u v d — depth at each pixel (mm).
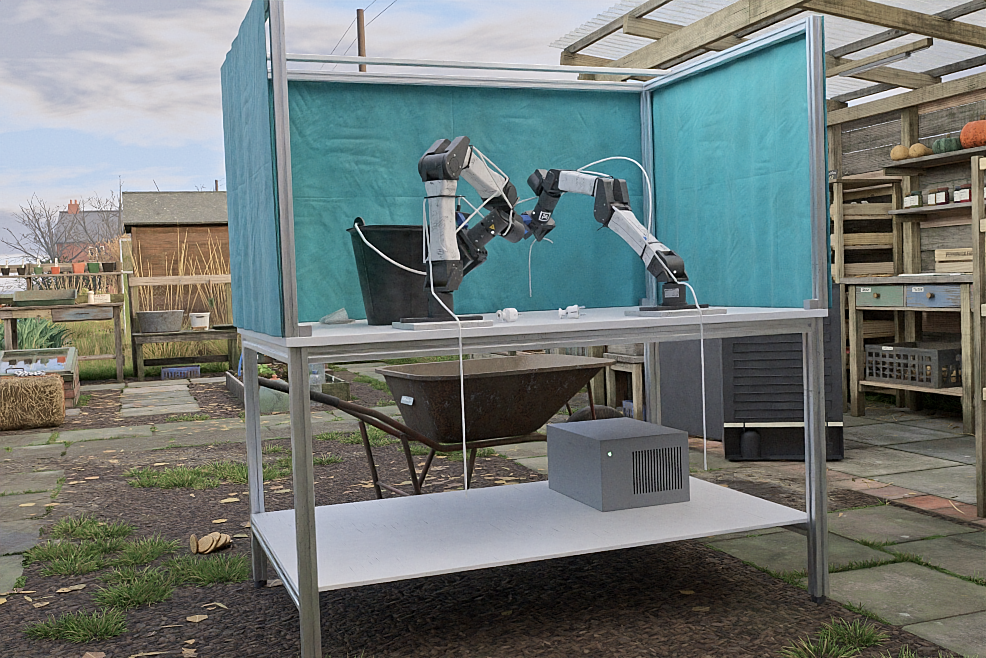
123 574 3315
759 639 2529
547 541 2655
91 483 4961
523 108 3451
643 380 6744
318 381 8890
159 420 7351
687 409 5679
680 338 2600
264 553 3130
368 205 3269
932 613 2666
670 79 3397
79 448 6123
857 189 7012
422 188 3333
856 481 4348
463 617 2778
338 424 6764
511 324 2497
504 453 5388
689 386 5654
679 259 2709
